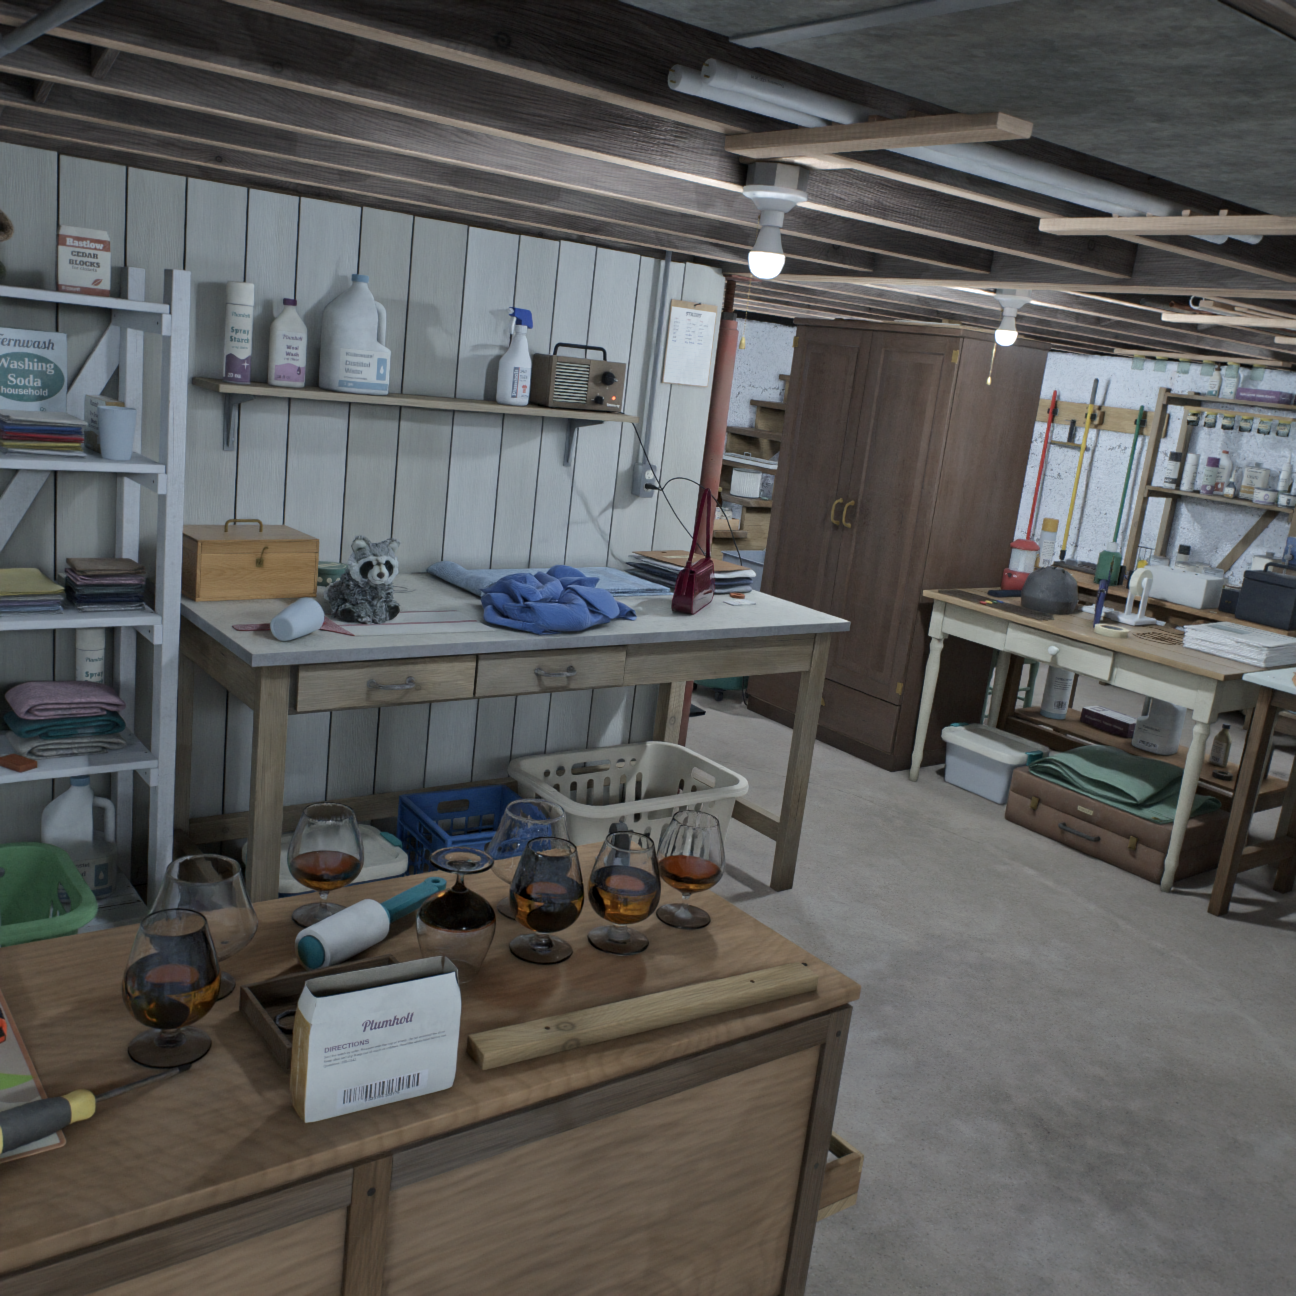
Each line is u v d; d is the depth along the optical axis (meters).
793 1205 1.524
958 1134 2.684
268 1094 1.155
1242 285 2.679
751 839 4.215
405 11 1.325
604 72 1.483
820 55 1.173
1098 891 4.118
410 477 3.531
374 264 3.313
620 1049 1.298
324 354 3.187
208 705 3.344
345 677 2.742
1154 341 5.804
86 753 2.838
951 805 4.796
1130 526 7.381
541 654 3.043
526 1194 1.245
